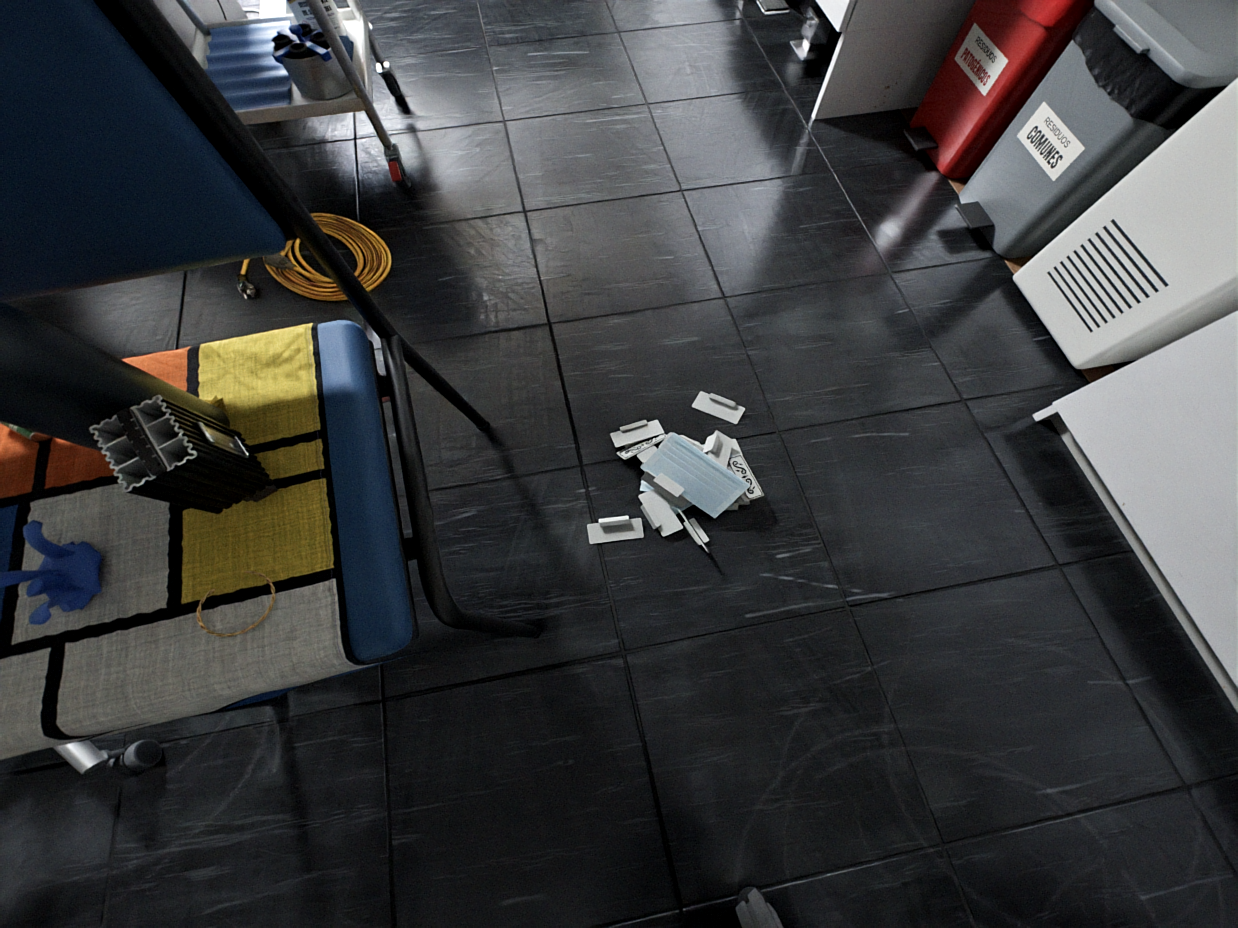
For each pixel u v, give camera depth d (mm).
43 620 346
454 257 1160
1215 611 749
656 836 732
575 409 1005
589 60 1448
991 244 1168
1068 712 795
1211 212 757
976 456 967
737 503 906
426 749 774
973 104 1124
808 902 702
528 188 1246
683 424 993
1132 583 873
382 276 1126
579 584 872
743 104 1373
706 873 715
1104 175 926
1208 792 754
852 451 970
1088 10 892
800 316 1095
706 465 871
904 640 837
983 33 1060
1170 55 767
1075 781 759
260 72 1102
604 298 1114
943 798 750
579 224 1200
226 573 408
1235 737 782
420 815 741
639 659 825
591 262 1154
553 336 1076
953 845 729
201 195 360
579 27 1511
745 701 801
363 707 797
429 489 939
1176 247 809
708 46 1475
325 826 736
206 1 1202
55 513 427
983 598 863
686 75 1422
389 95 1386
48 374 314
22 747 368
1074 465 959
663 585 871
